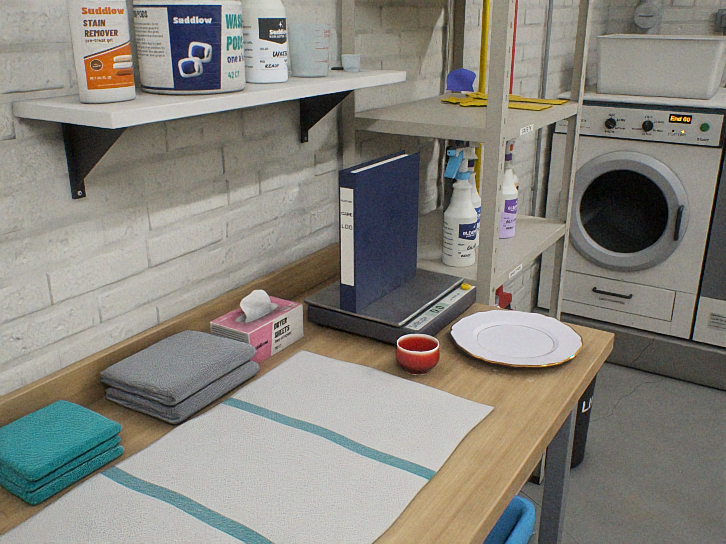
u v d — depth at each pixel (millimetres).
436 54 2162
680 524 2276
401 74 1557
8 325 1118
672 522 2285
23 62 1054
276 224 1650
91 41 986
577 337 1449
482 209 1632
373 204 1434
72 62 1123
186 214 1400
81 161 1139
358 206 1388
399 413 1207
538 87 2988
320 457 1088
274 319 1399
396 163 1482
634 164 2979
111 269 1261
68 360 1222
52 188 1138
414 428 1163
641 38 2954
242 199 1525
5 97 1046
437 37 2144
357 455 1093
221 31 1109
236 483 1028
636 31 3636
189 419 1195
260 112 1522
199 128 1380
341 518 957
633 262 3100
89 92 1007
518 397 1264
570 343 1428
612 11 3669
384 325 1440
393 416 1198
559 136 3156
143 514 965
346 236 1411
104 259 1245
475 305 1657
